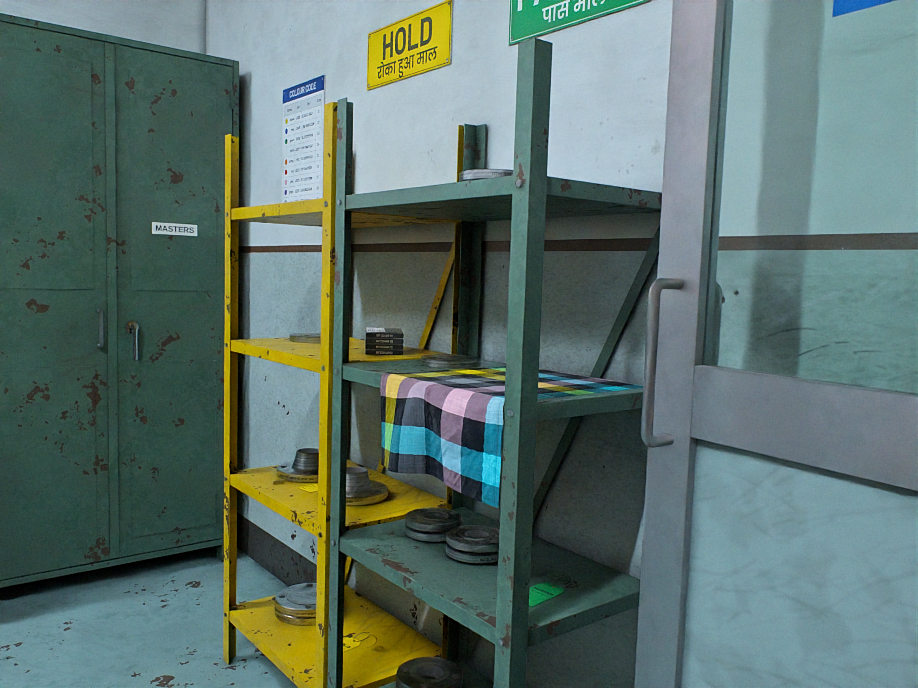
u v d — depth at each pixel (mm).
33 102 2463
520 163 1196
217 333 2905
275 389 2826
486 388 1378
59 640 2342
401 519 1867
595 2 1567
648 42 1473
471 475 1301
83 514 2672
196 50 3227
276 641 2046
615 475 1572
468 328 1906
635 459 1530
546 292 1710
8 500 2525
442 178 1995
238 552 3112
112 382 2686
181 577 2844
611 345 1557
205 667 2212
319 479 1751
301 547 2701
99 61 2571
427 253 2057
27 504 2561
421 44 2040
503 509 1254
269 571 2920
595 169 1587
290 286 2702
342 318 1646
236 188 2148
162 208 2738
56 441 2597
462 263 1875
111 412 2694
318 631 1779
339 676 1768
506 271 1812
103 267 2638
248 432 3033
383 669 1920
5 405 2494
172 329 2801
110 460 2707
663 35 1446
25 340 2514
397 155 2153
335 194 1672
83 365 2628
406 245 2133
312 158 2535
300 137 2597
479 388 1375
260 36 2828
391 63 2154
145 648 2310
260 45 2830
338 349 1663
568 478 1676
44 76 2475
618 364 1556
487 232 1861
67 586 2733
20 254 2480
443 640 1981
